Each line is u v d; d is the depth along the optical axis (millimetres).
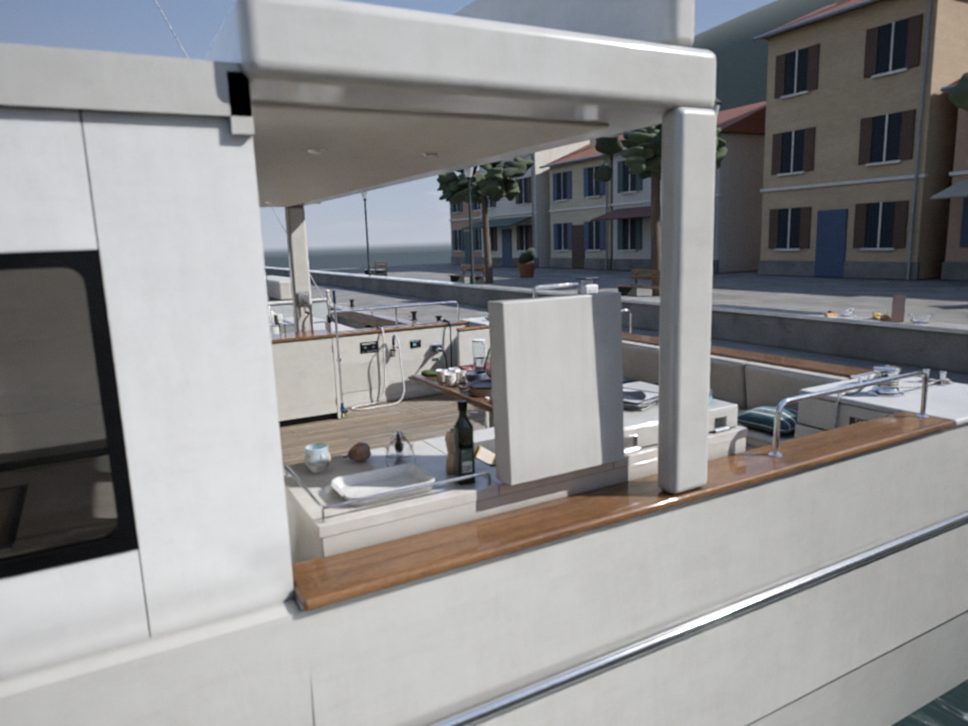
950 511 3370
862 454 2940
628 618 2405
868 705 3469
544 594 2206
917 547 3269
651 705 2526
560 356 2278
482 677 2134
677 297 2282
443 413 6916
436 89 1807
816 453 2817
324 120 2098
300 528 2284
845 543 2977
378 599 1919
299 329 6984
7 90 1407
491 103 1988
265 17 1566
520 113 2164
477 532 2172
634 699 2478
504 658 2165
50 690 1551
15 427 1626
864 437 3008
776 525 2729
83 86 1469
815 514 2843
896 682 3550
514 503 2343
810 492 2805
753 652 2774
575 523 2214
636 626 2430
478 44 1826
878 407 3547
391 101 1910
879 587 3158
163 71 1536
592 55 2002
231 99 1611
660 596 2467
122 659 1630
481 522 2248
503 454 2258
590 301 2313
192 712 1715
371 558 2018
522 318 2191
